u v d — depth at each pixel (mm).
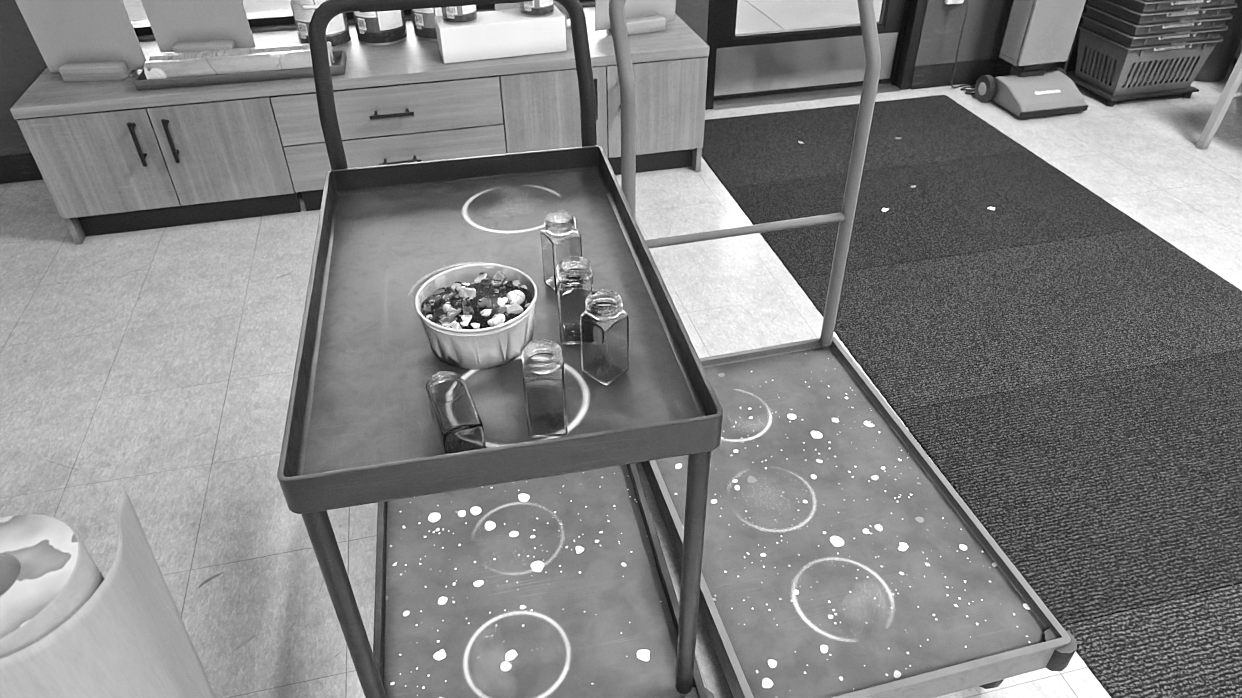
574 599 1380
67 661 542
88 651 555
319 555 909
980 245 2631
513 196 1379
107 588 573
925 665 1280
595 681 1264
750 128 3376
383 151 2736
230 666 1502
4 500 1824
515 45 2702
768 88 3628
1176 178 3000
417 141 2743
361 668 1039
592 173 1444
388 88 2622
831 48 3588
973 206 2835
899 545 1462
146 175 2605
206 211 2786
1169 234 2686
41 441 1971
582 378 1003
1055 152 3183
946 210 2815
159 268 2580
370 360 1035
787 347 1892
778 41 3515
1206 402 2032
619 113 2851
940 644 1308
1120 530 1721
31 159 3033
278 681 1478
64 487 1853
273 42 2863
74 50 2565
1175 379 2102
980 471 1857
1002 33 3663
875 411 1740
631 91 1424
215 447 1950
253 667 1500
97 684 566
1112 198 2884
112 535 1744
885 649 1302
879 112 3496
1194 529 1721
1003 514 1758
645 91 2827
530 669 1281
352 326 1092
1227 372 2122
